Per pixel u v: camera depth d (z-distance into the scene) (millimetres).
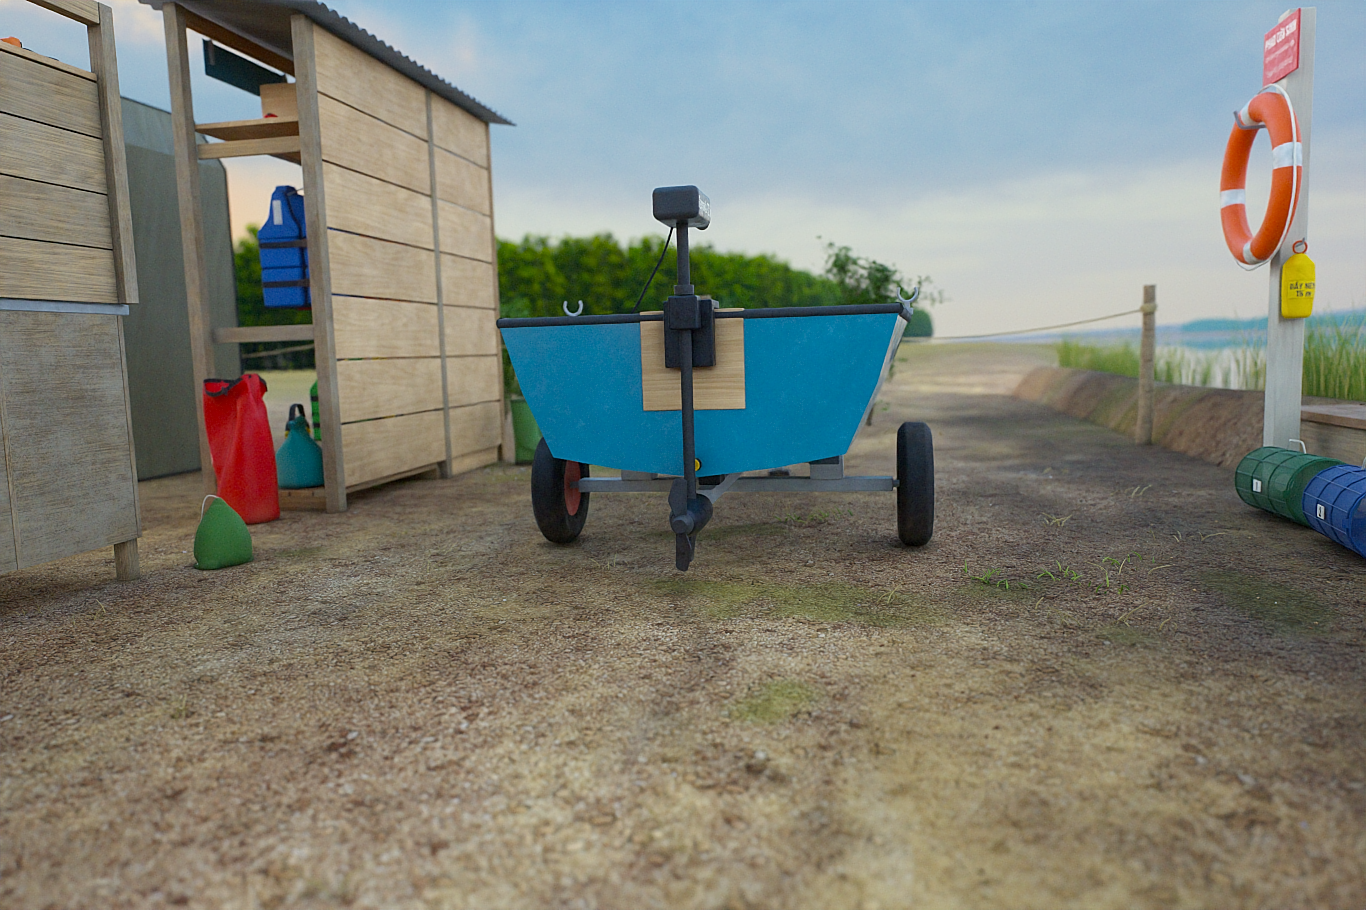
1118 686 1808
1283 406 3759
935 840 1270
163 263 5766
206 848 1310
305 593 2740
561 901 1156
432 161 5101
